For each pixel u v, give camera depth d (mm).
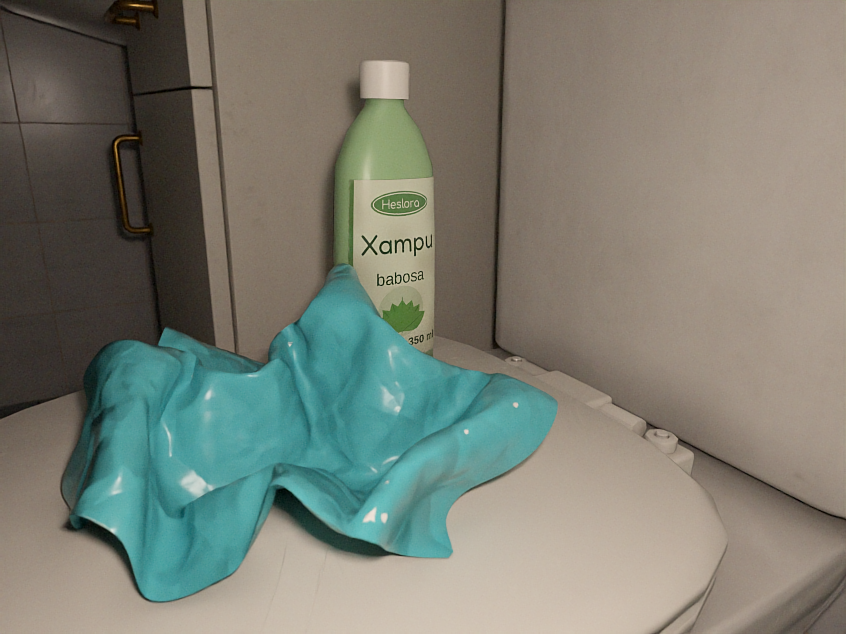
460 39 672
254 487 248
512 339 604
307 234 644
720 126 385
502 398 286
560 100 497
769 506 388
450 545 273
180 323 810
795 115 346
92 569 254
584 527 289
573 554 272
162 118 700
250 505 247
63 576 251
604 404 438
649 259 448
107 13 675
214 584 248
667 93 413
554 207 524
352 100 628
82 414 387
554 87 500
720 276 402
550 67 500
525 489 316
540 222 542
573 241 511
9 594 242
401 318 420
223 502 253
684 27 395
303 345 348
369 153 381
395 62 375
